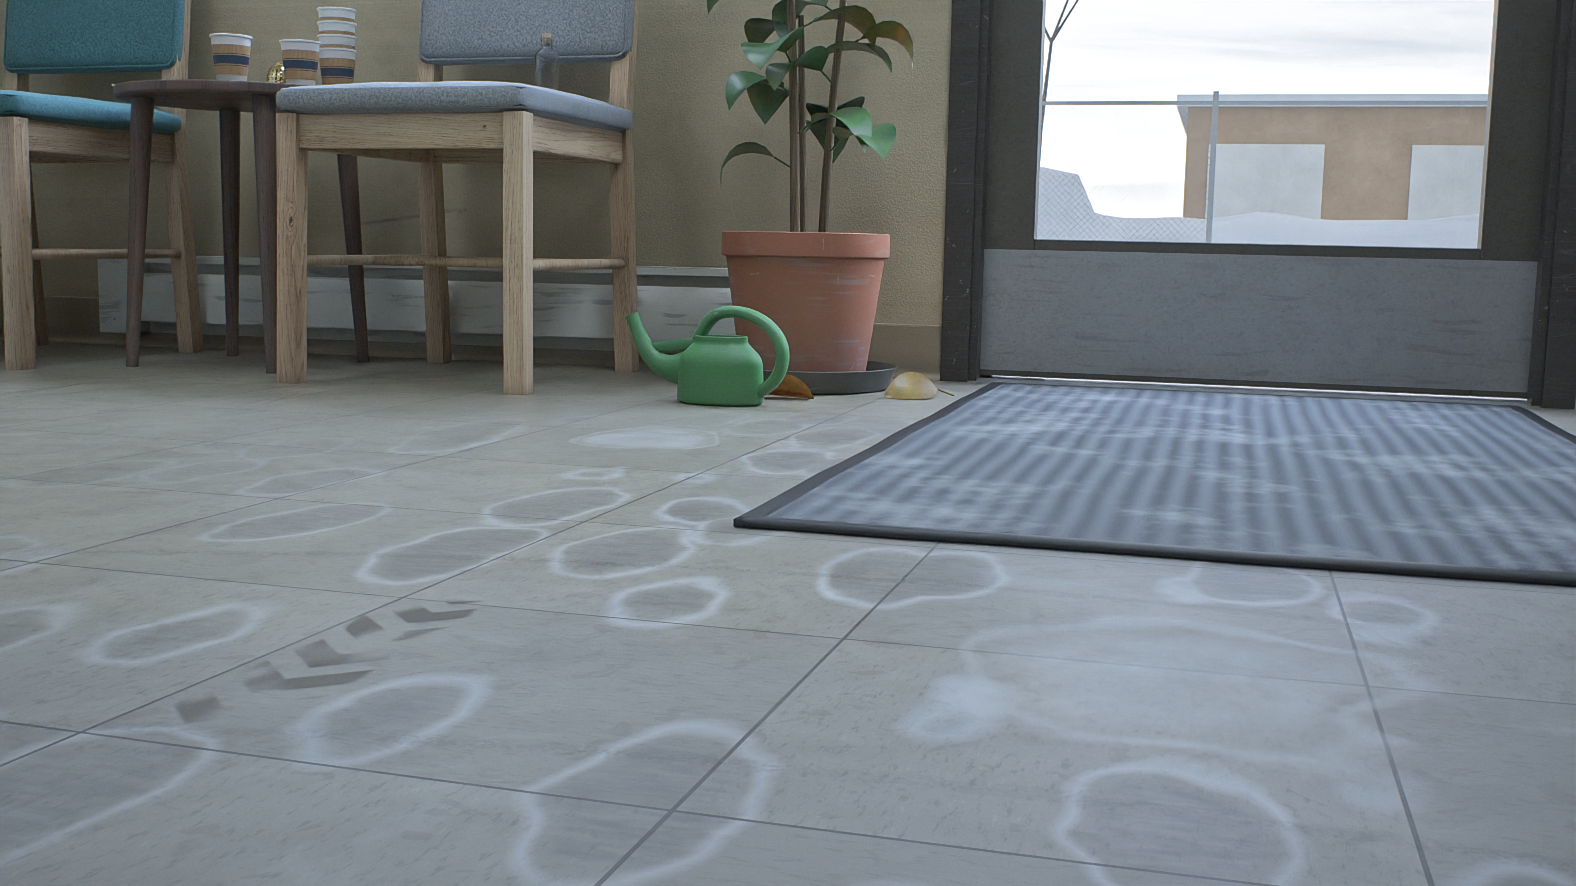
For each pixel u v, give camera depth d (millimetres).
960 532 1261
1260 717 796
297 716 766
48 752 703
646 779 687
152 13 2991
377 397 2299
